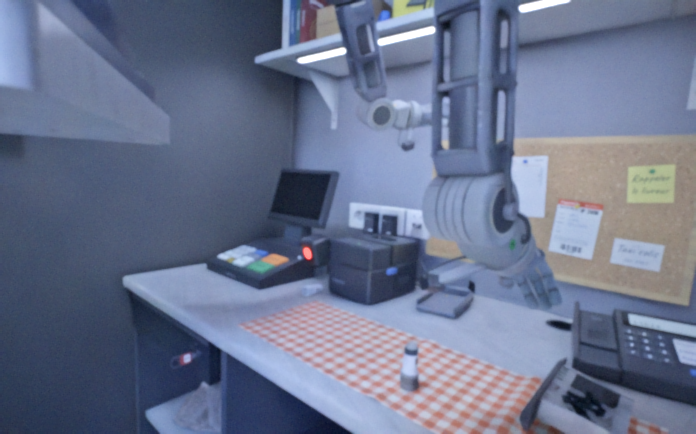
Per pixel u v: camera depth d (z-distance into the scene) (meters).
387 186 1.203
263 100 1.279
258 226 1.328
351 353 0.629
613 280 0.813
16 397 0.865
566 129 0.864
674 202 0.738
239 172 1.242
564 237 0.868
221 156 1.185
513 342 0.710
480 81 0.313
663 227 0.752
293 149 1.407
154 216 1.051
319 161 1.398
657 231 0.758
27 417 0.886
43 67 0.187
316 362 0.592
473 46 0.326
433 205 0.357
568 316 0.859
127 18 0.941
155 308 0.876
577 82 0.843
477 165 0.329
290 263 1.009
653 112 0.761
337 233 1.362
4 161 0.800
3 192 0.805
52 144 0.858
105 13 0.433
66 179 0.886
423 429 0.448
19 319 0.852
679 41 0.728
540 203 0.897
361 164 1.267
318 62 1.150
